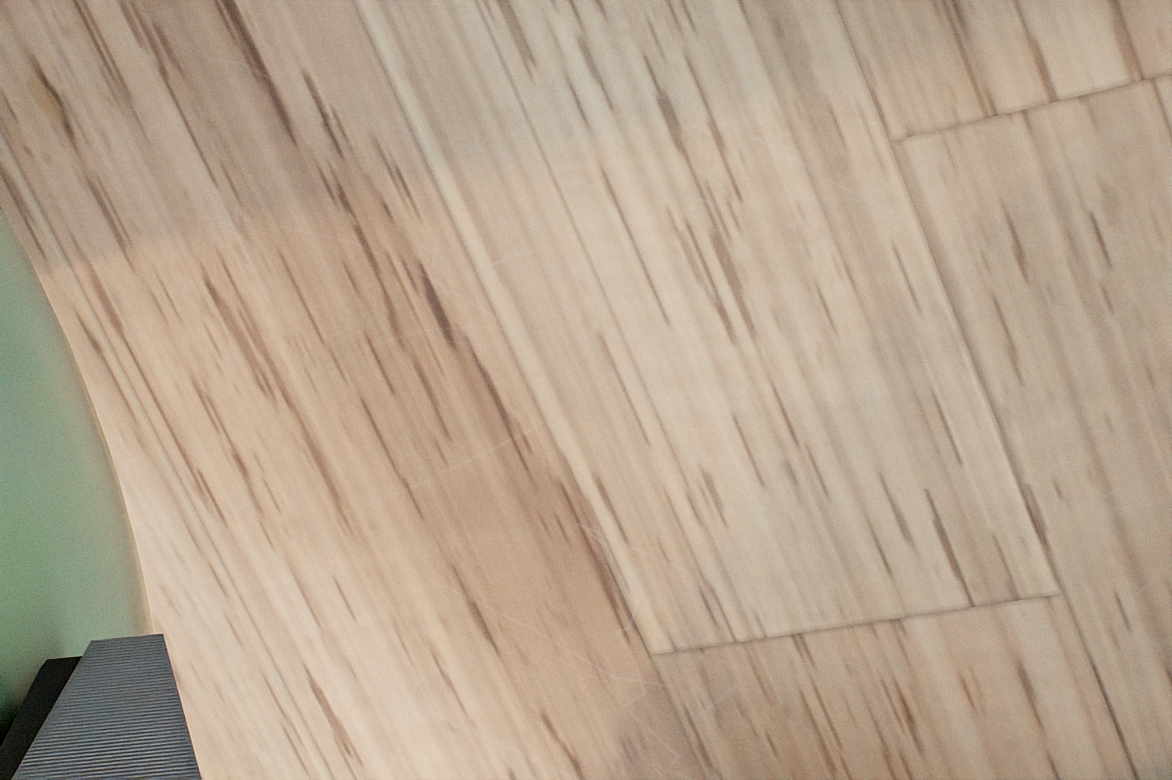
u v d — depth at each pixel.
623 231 0.244
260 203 0.257
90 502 0.119
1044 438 0.239
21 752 0.097
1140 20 0.217
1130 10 0.217
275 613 0.282
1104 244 0.228
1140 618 0.244
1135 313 0.230
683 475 0.255
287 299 0.261
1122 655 0.247
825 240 0.237
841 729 0.263
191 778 0.089
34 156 0.264
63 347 0.126
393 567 0.273
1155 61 0.218
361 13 0.243
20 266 0.124
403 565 0.273
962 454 0.243
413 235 0.252
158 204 0.261
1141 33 0.218
